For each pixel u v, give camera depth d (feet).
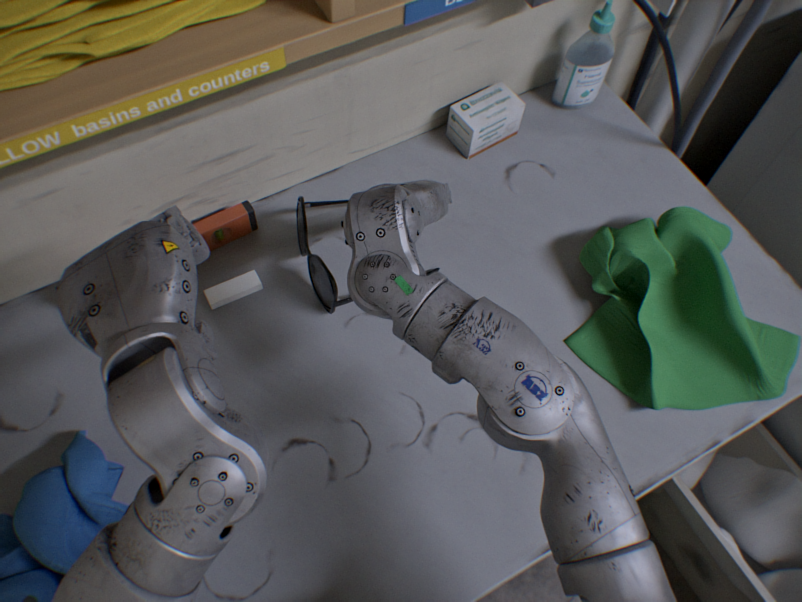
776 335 2.575
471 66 2.812
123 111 1.097
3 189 2.126
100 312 1.324
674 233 2.490
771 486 4.481
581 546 1.443
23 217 2.255
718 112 4.503
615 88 3.559
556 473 1.528
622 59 3.364
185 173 2.472
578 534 1.451
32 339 2.454
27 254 2.397
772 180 3.724
